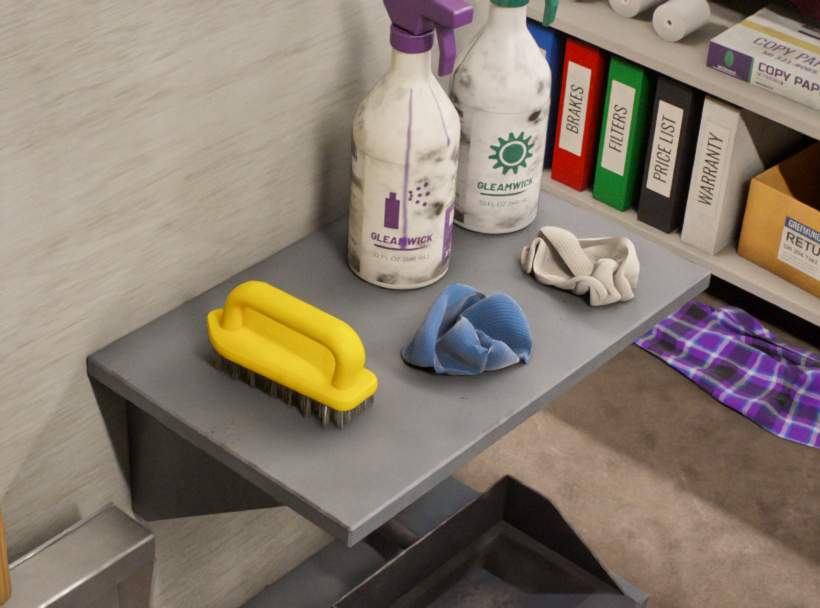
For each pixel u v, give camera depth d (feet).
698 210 9.955
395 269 4.914
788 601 8.282
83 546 4.523
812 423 9.406
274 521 5.745
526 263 5.062
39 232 4.291
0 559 4.249
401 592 5.845
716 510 8.798
